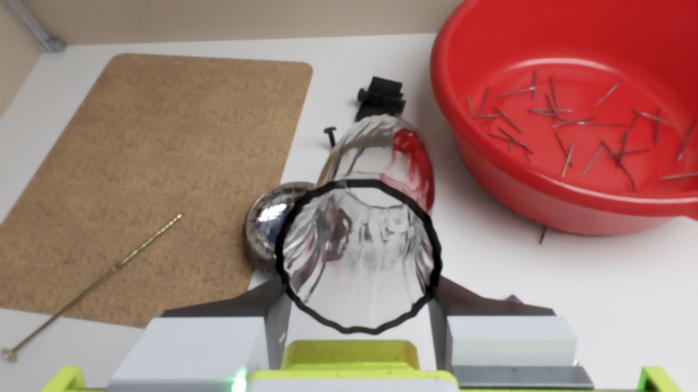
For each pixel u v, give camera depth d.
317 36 0.791
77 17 0.786
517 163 0.445
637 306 0.498
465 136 0.477
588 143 0.617
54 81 0.786
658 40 0.626
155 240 0.592
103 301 0.551
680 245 0.532
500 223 0.566
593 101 0.656
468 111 0.666
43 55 0.828
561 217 0.505
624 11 0.631
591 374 0.465
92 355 0.519
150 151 0.677
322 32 0.783
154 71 0.775
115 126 0.711
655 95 0.650
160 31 0.800
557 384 0.134
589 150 0.610
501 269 0.533
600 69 0.688
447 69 0.527
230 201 0.615
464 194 0.594
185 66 0.776
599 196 0.418
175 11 0.764
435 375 0.111
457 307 0.158
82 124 0.720
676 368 0.462
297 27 0.777
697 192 0.411
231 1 0.742
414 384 0.109
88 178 0.658
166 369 0.130
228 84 0.742
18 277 0.579
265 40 0.801
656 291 0.505
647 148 0.604
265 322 0.154
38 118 0.739
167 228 0.594
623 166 0.588
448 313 0.155
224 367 0.130
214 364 0.131
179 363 0.132
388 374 0.112
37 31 0.795
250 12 0.758
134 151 0.679
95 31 0.808
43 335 0.537
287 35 0.792
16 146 0.709
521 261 0.537
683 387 0.452
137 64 0.789
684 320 0.486
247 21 0.773
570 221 0.506
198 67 0.772
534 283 0.521
